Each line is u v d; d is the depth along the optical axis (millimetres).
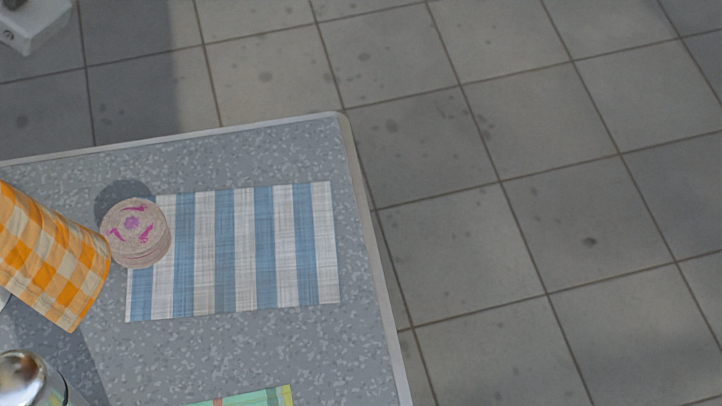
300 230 1034
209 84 2102
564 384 1692
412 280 1815
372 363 944
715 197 1926
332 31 2196
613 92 2088
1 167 1085
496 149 1997
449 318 1768
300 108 2062
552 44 2172
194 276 1000
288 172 1080
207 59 2145
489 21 2214
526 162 1977
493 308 1780
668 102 2071
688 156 1986
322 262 1010
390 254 1848
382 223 1890
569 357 1722
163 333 963
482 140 2011
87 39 2181
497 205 1915
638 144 2004
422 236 1872
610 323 1762
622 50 2160
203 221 1040
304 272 1003
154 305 981
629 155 1988
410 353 1727
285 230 1034
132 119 2044
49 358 948
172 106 2066
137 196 1061
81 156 1093
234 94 2086
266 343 957
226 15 2226
